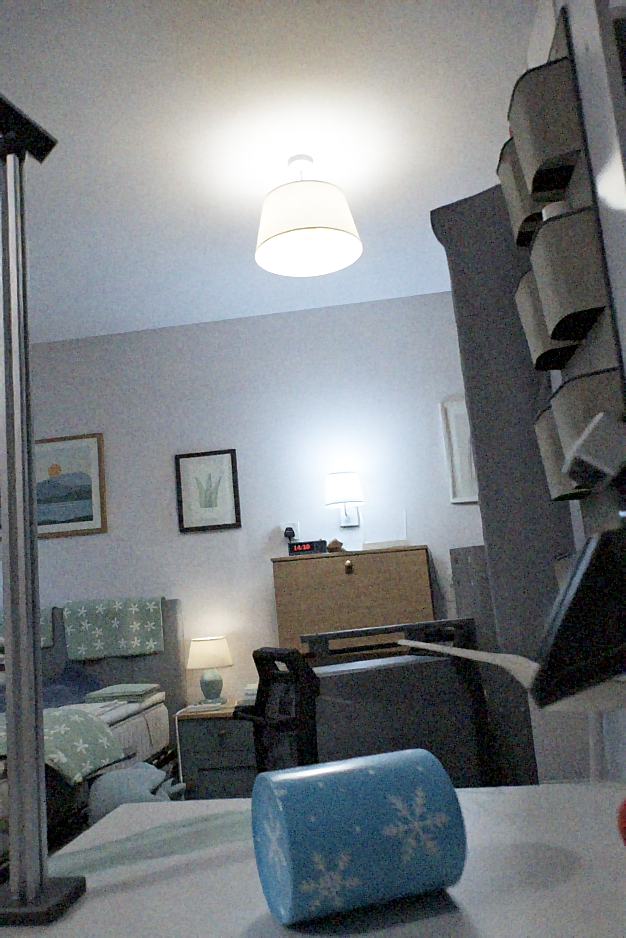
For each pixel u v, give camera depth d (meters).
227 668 3.554
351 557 3.293
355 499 3.355
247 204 2.712
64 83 2.014
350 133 2.338
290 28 1.883
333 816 0.480
